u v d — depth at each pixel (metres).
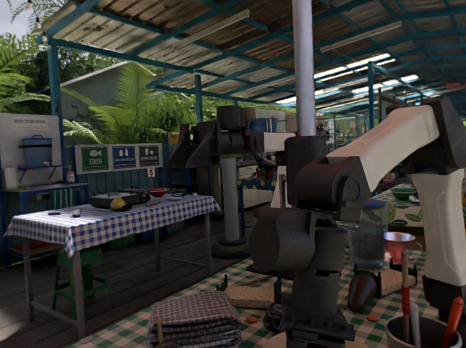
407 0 4.586
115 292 2.843
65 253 2.429
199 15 4.309
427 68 8.582
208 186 5.755
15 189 3.471
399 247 1.119
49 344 2.102
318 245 0.419
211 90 8.110
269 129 8.501
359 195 0.421
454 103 17.695
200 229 4.954
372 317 0.755
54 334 2.221
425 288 0.629
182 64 6.002
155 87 6.510
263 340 0.702
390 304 0.833
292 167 0.784
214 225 5.172
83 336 2.013
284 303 0.445
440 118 0.515
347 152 0.460
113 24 4.221
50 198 3.431
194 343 0.651
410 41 6.486
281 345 0.655
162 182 5.293
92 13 3.783
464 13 4.581
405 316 0.511
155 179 5.258
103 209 2.439
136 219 2.277
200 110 6.006
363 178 0.436
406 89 10.854
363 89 10.598
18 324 2.372
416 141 0.510
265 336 0.716
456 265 0.578
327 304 0.418
